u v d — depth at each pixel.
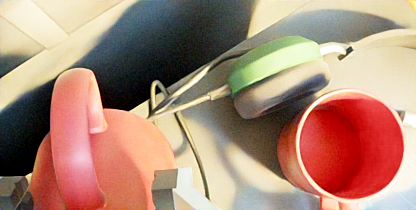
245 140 0.403
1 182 0.169
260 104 0.334
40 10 0.280
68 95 0.167
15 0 0.259
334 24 0.416
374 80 0.408
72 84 0.173
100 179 0.183
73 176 0.156
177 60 0.734
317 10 0.418
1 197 0.160
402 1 0.418
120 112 0.237
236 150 0.402
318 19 0.417
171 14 0.535
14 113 0.527
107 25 0.460
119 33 0.497
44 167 0.205
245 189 0.397
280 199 0.395
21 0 0.259
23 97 0.500
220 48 0.825
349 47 0.367
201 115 0.406
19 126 0.578
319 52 0.347
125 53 0.566
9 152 0.653
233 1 0.622
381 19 0.416
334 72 0.410
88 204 0.163
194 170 0.400
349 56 0.394
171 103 0.404
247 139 0.403
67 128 0.157
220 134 0.404
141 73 0.685
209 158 0.401
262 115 0.388
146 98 0.850
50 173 0.196
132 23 0.493
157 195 0.160
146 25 0.522
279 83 0.326
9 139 0.601
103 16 0.436
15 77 0.441
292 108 0.406
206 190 0.346
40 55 0.431
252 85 0.337
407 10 0.417
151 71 0.706
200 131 0.404
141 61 0.632
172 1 0.501
